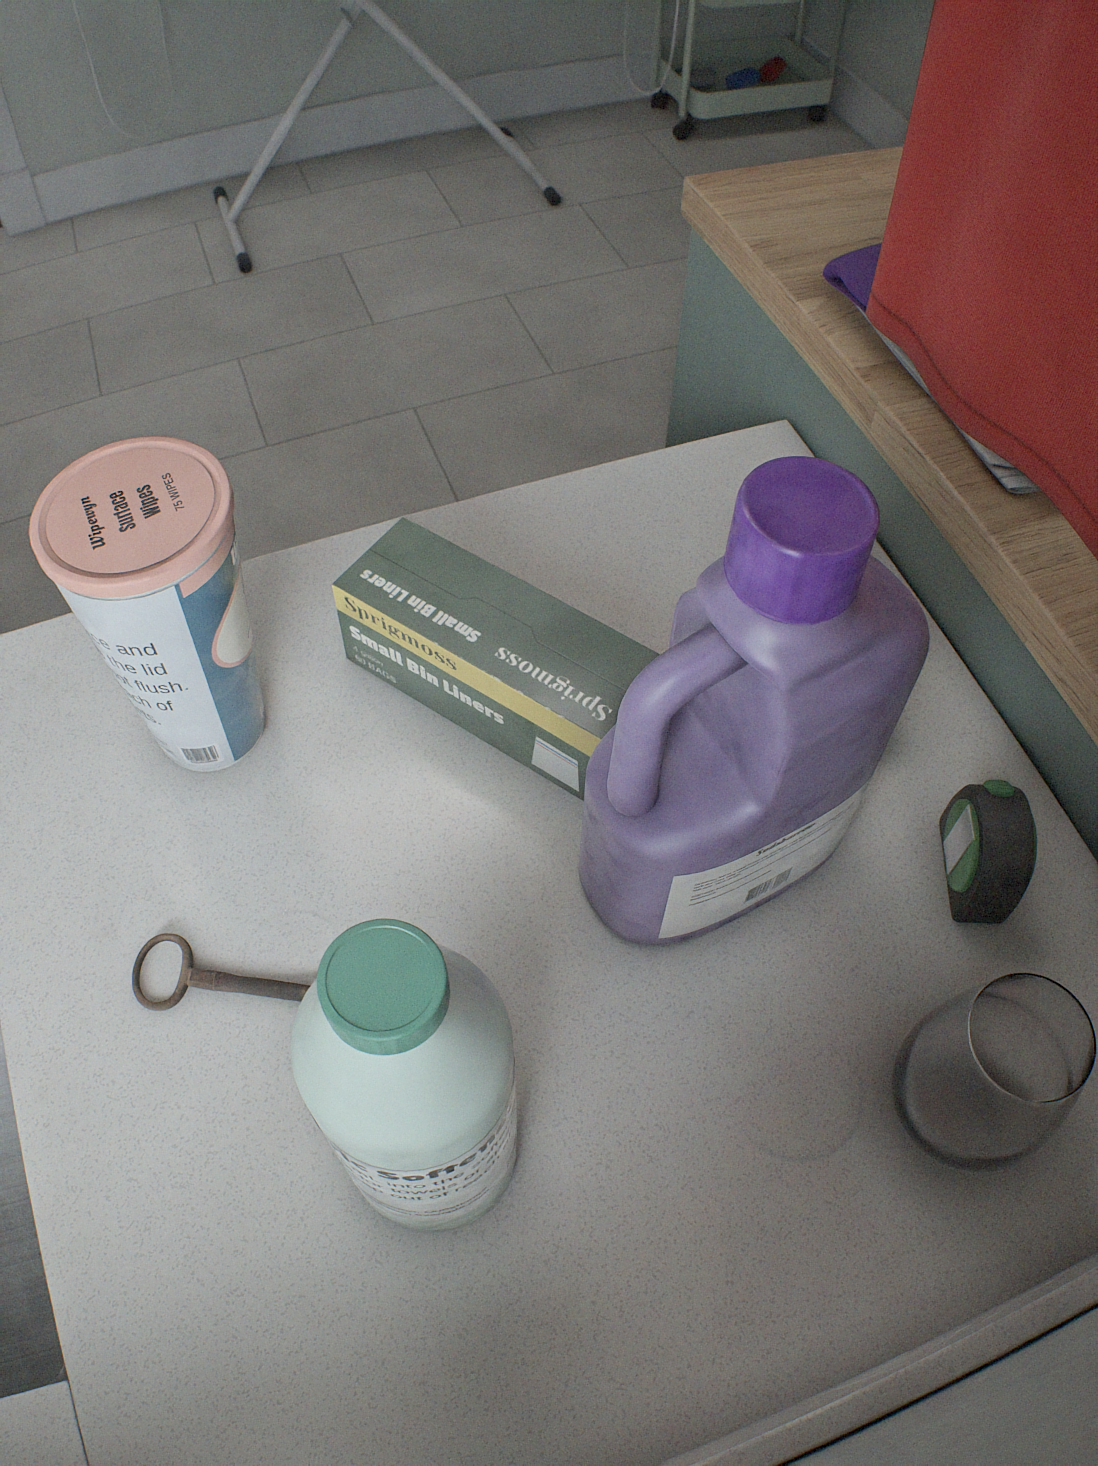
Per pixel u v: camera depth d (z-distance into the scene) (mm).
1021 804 620
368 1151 413
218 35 2470
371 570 700
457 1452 499
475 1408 511
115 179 2656
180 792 700
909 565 794
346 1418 507
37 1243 818
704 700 545
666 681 483
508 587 692
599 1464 496
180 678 611
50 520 556
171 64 2485
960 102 476
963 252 508
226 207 2641
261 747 718
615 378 2302
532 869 672
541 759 691
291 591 789
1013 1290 537
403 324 2403
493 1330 531
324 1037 399
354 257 2549
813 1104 595
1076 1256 545
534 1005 626
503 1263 550
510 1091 452
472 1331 531
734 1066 607
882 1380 430
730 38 2941
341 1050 391
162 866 671
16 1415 499
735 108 2771
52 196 2623
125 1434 498
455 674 681
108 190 2672
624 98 2984
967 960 639
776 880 628
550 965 639
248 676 661
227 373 2317
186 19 2408
